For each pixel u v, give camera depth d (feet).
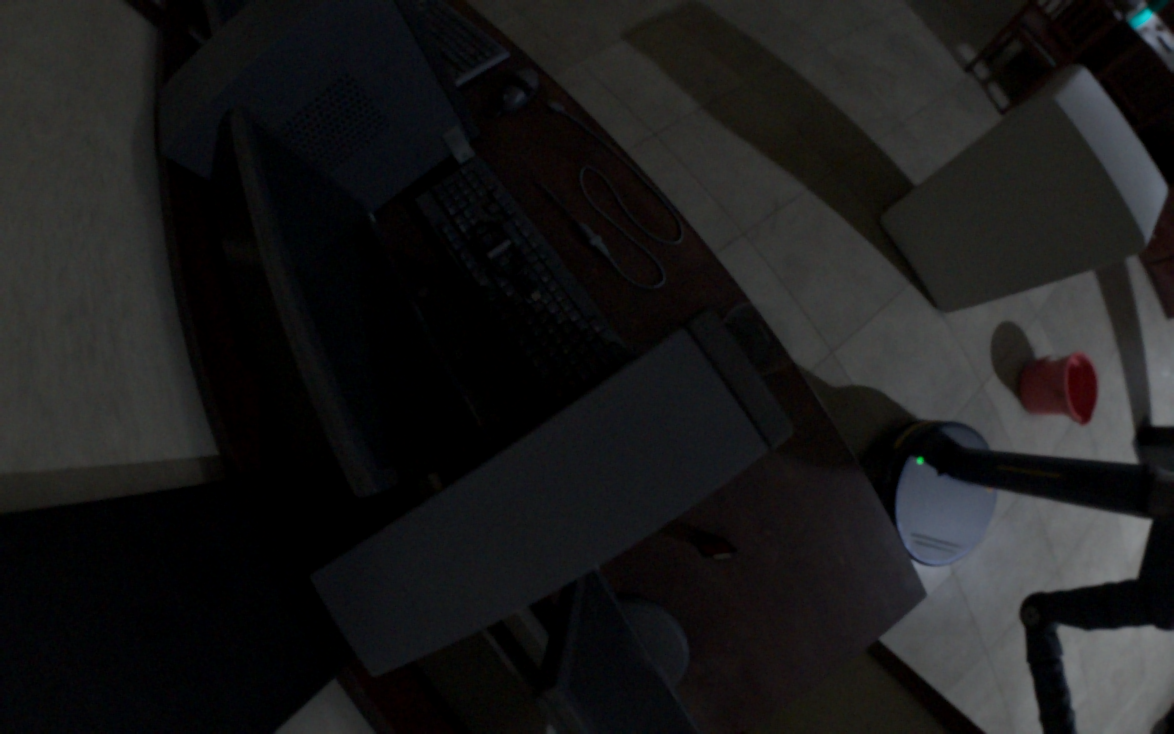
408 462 0.912
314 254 1.044
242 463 0.973
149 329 0.919
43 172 0.646
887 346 4.239
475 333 1.940
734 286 1.805
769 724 3.009
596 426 0.750
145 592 0.503
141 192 1.082
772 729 2.925
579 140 2.007
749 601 1.607
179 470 0.809
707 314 0.745
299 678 0.689
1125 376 3.401
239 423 1.046
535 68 2.115
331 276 1.081
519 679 1.542
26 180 0.582
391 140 1.723
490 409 1.883
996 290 3.137
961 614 3.565
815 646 1.521
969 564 3.659
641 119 5.043
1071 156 1.702
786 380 1.719
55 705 0.237
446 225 1.929
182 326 1.057
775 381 1.726
